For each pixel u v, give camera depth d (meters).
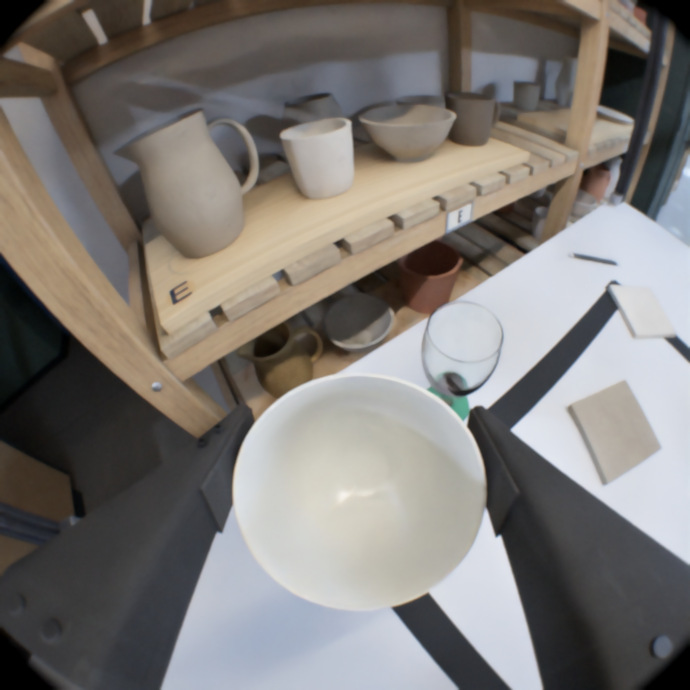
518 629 0.178
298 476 0.112
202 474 0.067
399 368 0.363
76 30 0.146
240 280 0.297
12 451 0.698
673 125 0.611
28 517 0.205
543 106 0.739
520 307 0.392
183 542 0.052
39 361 1.365
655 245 0.442
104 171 0.369
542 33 0.611
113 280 0.536
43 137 0.286
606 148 0.537
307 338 0.690
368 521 0.111
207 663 0.182
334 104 0.439
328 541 0.100
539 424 0.295
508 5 0.362
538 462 0.066
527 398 0.315
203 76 0.388
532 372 0.332
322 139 0.297
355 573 0.084
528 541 0.051
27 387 1.431
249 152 0.307
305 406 0.092
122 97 0.333
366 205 0.342
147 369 0.277
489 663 0.163
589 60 0.323
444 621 0.198
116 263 0.520
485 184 0.387
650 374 0.296
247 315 0.317
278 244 0.317
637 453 0.238
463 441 0.080
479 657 0.169
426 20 0.480
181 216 0.270
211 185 0.270
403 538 0.097
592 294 0.388
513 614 0.188
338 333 0.648
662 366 0.297
